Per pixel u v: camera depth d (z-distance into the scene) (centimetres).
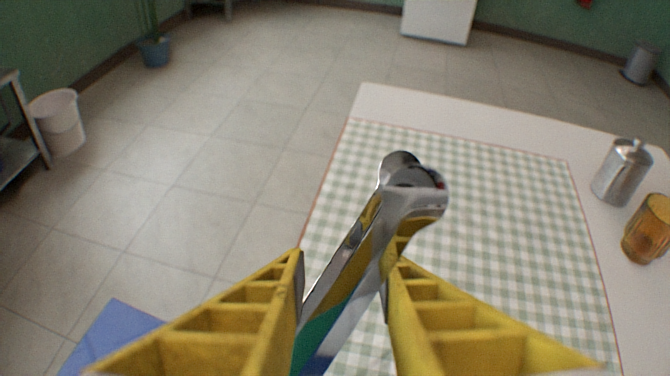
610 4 302.6
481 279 53.8
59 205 157.2
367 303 11.5
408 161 15.9
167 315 125.3
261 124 210.7
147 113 213.7
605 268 56.2
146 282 133.9
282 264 12.5
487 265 55.7
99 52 237.2
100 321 76.0
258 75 252.6
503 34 349.7
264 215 162.3
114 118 208.8
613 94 283.4
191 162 184.1
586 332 47.8
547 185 70.3
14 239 140.6
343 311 11.6
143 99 224.9
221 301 9.7
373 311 49.3
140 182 171.7
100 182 169.8
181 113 215.0
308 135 205.7
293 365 12.4
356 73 262.7
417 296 10.8
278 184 176.6
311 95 236.7
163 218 156.9
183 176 176.5
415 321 8.5
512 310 50.2
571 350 6.8
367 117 82.7
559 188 69.9
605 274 55.4
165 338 7.7
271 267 12.2
